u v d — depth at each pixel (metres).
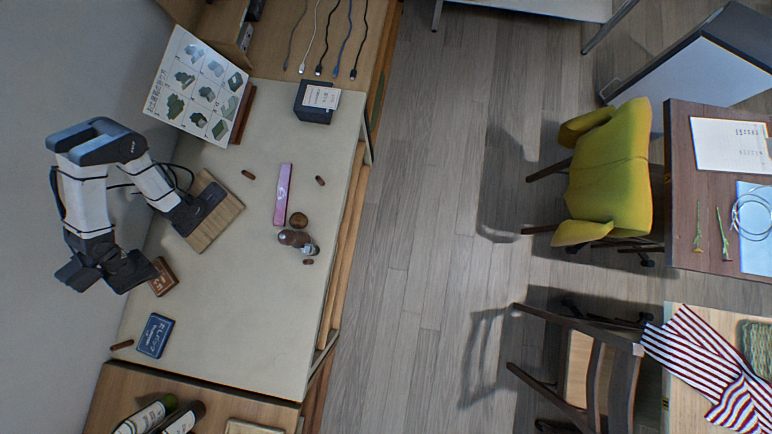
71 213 0.530
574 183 1.154
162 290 0.831
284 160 0.917
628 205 0.848
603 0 1.642
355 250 1.634
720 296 1.537
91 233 0.555
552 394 1.138
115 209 0.771
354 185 1.248
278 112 0.949
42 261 0.617
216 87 0.860
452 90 1.805
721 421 0.789
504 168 1.703
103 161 0.505
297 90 0.962
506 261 1.603
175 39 0.750
